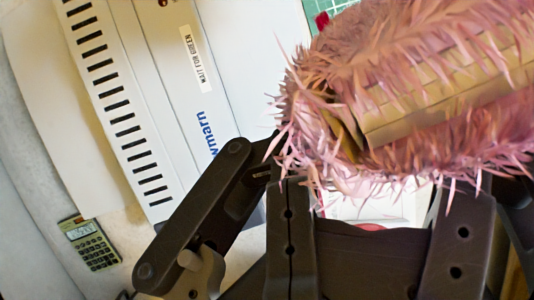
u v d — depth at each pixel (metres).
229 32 0.337
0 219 0.348
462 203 0.055
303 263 0.059
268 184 0.075
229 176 0.086
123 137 0.299
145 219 0.442
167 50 0.281
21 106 0.365
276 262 0.061
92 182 0.365
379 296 0.055
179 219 0.082
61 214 0.420
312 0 0.380
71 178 0.359
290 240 0.063
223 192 0.084
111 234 0.441
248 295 0.063
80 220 0.418
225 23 0.333
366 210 0.493
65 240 0.433
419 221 0.519
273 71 0.357
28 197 0.404
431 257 0.051
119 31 0.269
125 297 0.470
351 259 0.061
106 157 0.358
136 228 0.444
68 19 0.257
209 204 0.082
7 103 0.360
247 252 0.485
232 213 0.100
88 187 0.366
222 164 0.091
